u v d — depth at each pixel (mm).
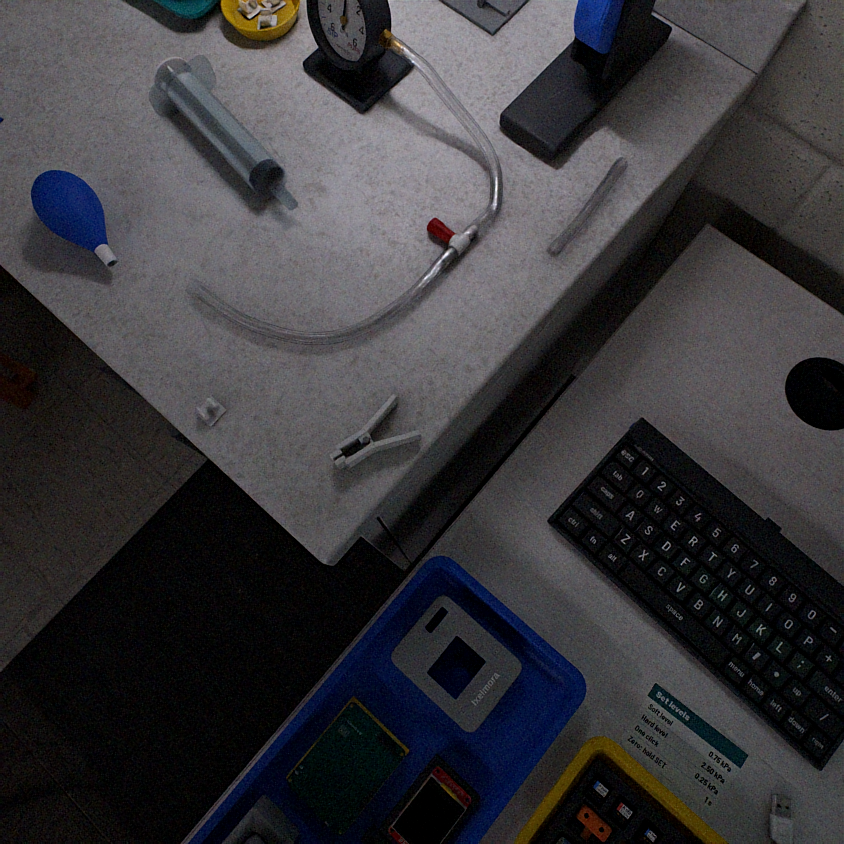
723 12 495
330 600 1234
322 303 465
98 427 1339
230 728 1173
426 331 457
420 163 497
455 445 540
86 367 1378
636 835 467
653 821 464
